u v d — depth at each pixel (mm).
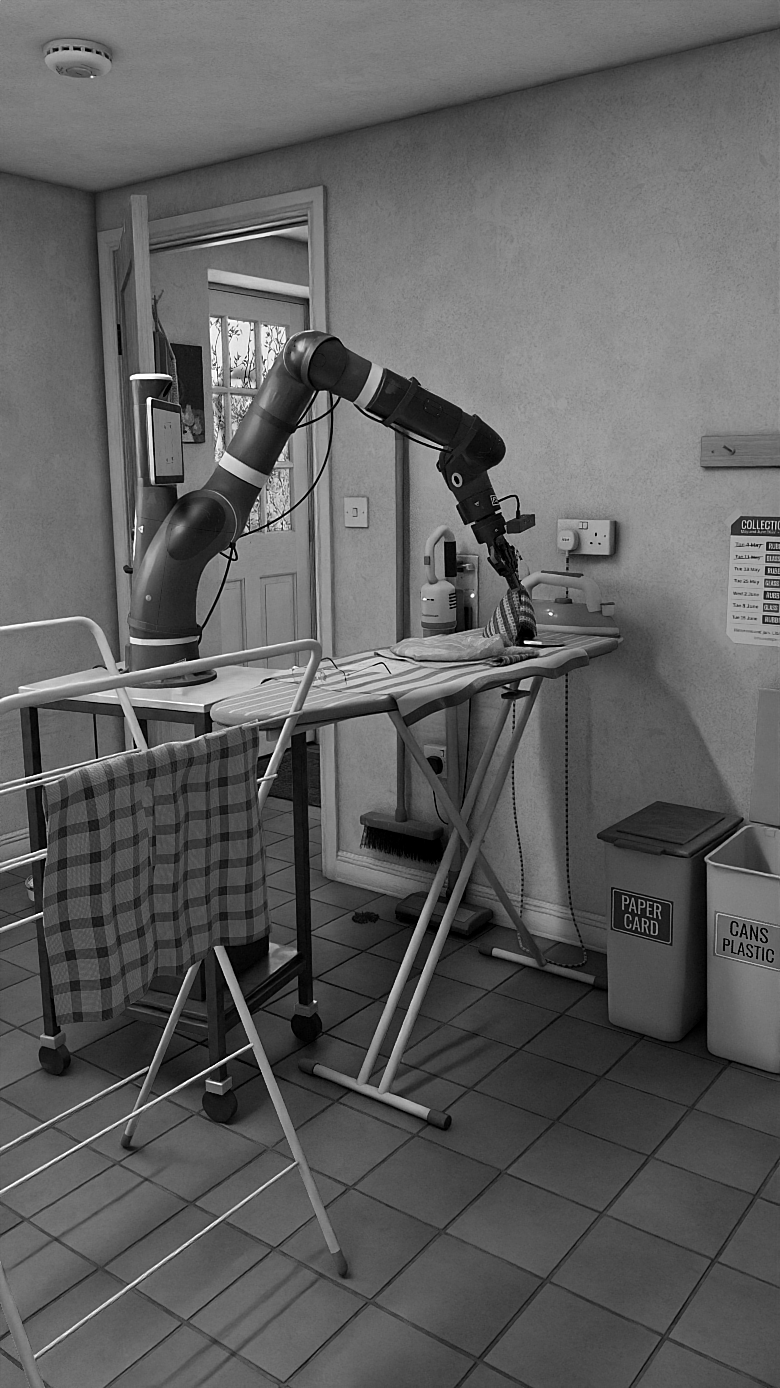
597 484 2764
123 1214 1921
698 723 2702
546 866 3028
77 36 2354
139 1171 2040
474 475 2384
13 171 3400
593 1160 2059
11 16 2245
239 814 1546
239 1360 1603
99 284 3738
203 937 1529
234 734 1539
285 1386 1557
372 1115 2214
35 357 3569
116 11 2228
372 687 2012
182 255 4014
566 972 2787
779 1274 1760
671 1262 1790
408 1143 2119
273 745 5020
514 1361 1594
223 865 1548
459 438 2259
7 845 3656
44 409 3617
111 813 1367
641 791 2822
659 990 2464
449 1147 2105
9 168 3366
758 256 2448
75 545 3770
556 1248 1826
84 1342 1636
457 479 2486
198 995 2229
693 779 2732
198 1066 2401
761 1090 2285
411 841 3223
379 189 3013
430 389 3014
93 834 1340
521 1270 1780
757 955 2313
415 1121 2190
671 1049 2452
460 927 3029
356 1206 1937
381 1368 1584
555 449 2818
